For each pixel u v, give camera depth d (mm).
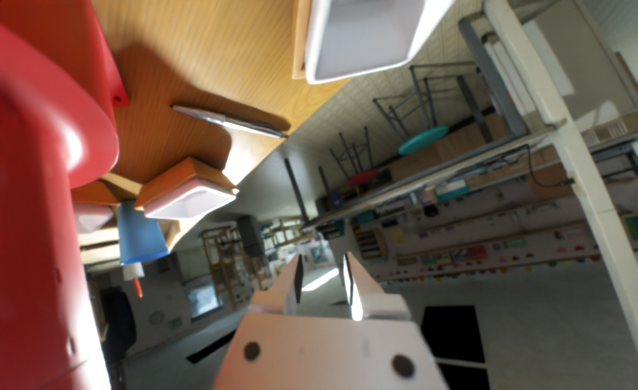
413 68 1140
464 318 2101
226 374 58
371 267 3872
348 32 119
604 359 1121
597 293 1695
